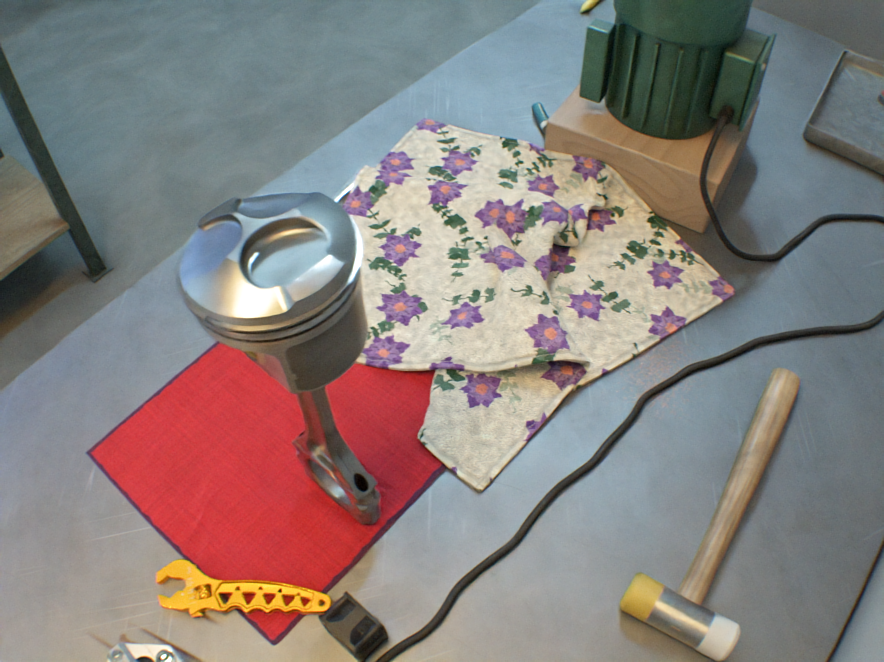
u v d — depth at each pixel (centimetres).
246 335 35.0
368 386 66.4
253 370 67.9
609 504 58.5
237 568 55.8
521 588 54.4
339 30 276.2
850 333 68.2
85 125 245.6
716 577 53.9
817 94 94.6
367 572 55.6
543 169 82.7
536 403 63.9
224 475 61.0
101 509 59.3
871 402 63.1
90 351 70.1
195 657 51.4
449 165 84.8
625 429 62.2
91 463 62.1
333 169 85.8
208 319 35.1
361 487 54.6
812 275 73.2
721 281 72.5
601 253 75.3
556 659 50.8
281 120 239.3
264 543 57.2
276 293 34.1
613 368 66.5
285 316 34.2
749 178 83.0
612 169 77.1
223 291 34.3
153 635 52.4
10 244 176.4
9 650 51.1
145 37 283.8
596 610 53.0
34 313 190.1
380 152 87.5
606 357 67.1
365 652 49.5
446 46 265.2
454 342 66.3
